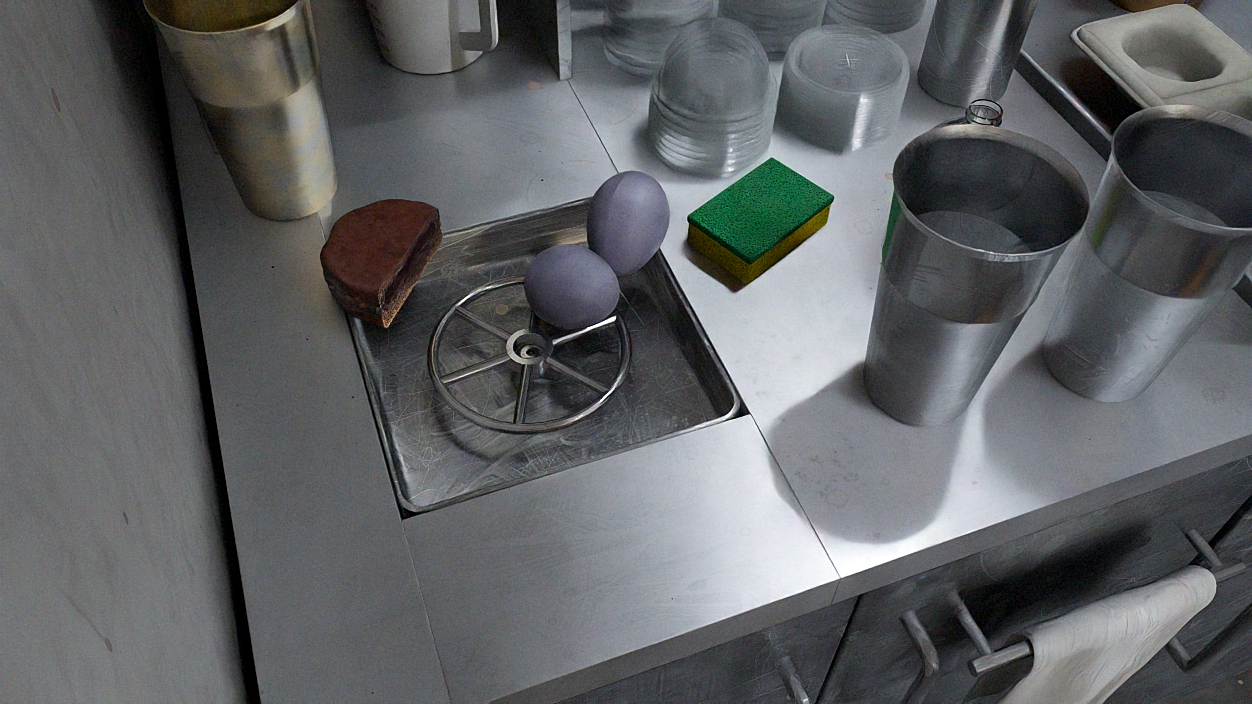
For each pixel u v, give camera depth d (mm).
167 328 654
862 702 832
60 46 571
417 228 736
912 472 657
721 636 612
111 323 509
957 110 886
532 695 577
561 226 818
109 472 432
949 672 858
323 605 595
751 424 679
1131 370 661
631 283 811
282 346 714
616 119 872
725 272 763
